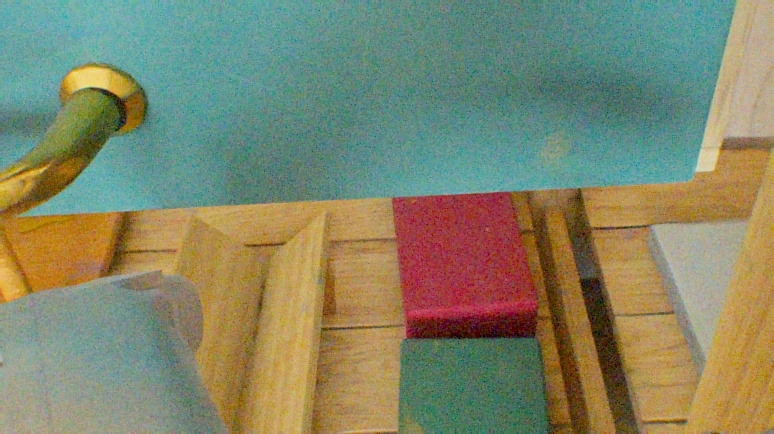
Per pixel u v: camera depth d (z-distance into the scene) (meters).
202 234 0.816
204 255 0.803
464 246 0.789
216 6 0.196
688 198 0.924
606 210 0.917
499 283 0.754
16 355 0.091
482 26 0.200
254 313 0.806
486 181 0.232
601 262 0.863
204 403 0.089
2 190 0.183
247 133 0.220
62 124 0.195
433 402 0.668
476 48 0.204
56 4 0.195
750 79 0.953
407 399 0.671
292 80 0.210
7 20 0.198
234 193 0.234
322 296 0.741
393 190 0.234
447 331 0.752
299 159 0.226
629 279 0.844
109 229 0.870
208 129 0.219
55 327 0.100
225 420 0.714
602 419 0.754
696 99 0.215
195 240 0.805
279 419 0.673
